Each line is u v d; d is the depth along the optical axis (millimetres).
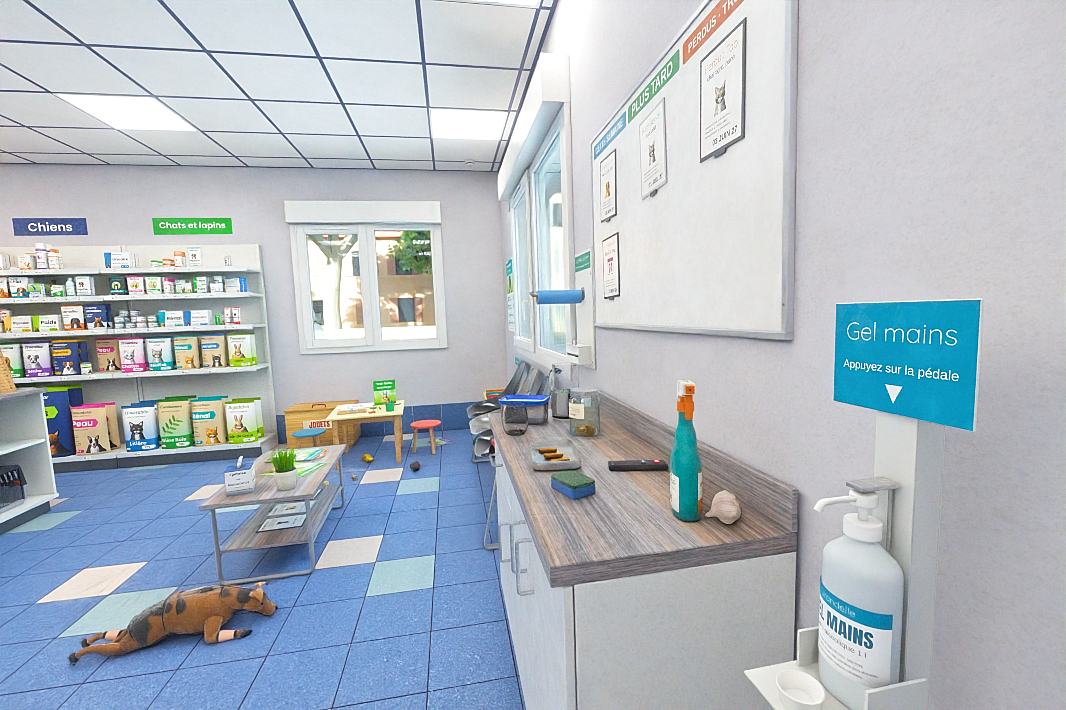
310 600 2096
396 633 1857
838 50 706
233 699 1553
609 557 768
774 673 587
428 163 4636
